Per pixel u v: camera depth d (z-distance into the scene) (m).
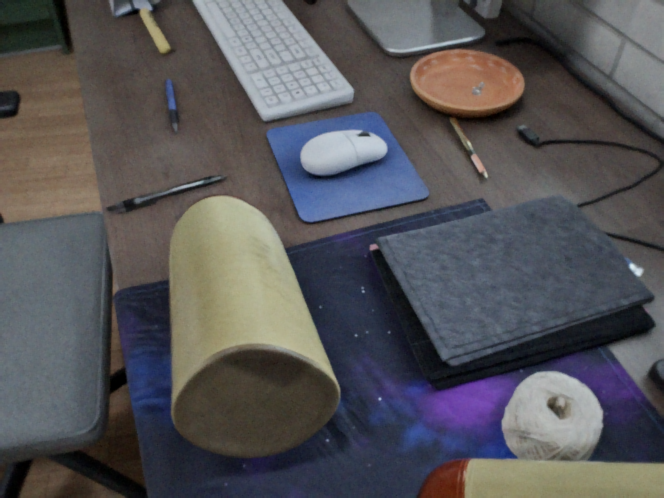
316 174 0.754
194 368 0.420
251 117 0.860
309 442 0.526
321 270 0.662
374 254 0.660
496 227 0.681
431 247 0.659
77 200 1.851
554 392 0.501
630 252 0.686
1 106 1.001
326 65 0.910
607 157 0.804
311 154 0.749
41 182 1.907
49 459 1.291
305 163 0.752
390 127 0.846
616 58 0.917
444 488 0.401
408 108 0.879
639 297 0.615
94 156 0.797
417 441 0.528
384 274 0.642
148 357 0.581
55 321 0.963
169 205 0.733
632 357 0.590
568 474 0.386
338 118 0.853
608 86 0.946
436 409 0.549
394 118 0.861
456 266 0.641
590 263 0.645
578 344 0.589
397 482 0.503
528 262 0.645
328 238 0.696
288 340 0.441
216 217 0.554
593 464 0.394
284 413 0.464
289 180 0.760
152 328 0.606
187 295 0.488
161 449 0.518
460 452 0.521
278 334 0.440
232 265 0.494
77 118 2.145
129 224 0.710
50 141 2.052
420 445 0.525
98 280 1.032
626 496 0.363
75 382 0.887
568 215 0.691
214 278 0.482
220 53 0.982
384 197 0.740
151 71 0.942
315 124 0.843
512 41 1.009
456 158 0.800
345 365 0.580
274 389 0.446
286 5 1.101
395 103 0.887
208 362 0.415
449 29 1.018
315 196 0.740
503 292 0.617
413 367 0.579
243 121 0.853
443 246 0.661
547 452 0.483
